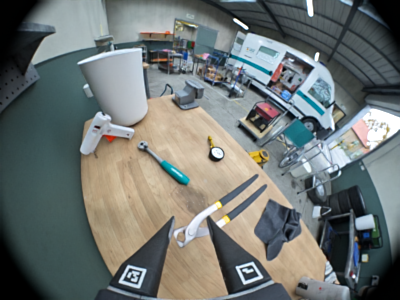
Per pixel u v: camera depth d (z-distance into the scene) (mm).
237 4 1972
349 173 1264
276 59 2533
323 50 1786
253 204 316
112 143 332
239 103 2776
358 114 1591
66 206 116
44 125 98
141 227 212
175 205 271
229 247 79
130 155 326
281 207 311
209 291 132
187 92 522
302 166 1379
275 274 160
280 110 3631
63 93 182
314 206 1249
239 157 429
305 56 1740
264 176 397
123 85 236
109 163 287
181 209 268
